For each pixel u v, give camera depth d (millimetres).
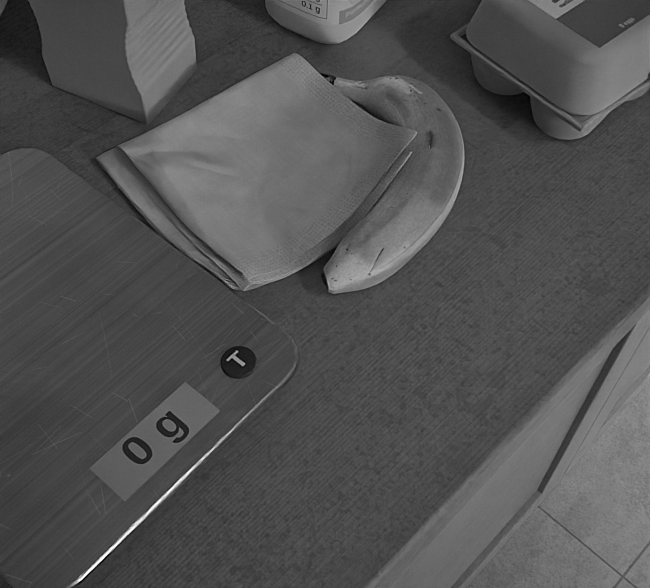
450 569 1012
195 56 600
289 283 516
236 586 422
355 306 509
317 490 448
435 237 537
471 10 651
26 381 457
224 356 465
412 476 454
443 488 451
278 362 467
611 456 1456
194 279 494
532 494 1187
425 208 510
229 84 604
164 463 434
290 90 585
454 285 518
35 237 507
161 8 547
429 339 498
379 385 481
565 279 523
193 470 434
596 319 508
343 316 505
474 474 456
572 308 512
